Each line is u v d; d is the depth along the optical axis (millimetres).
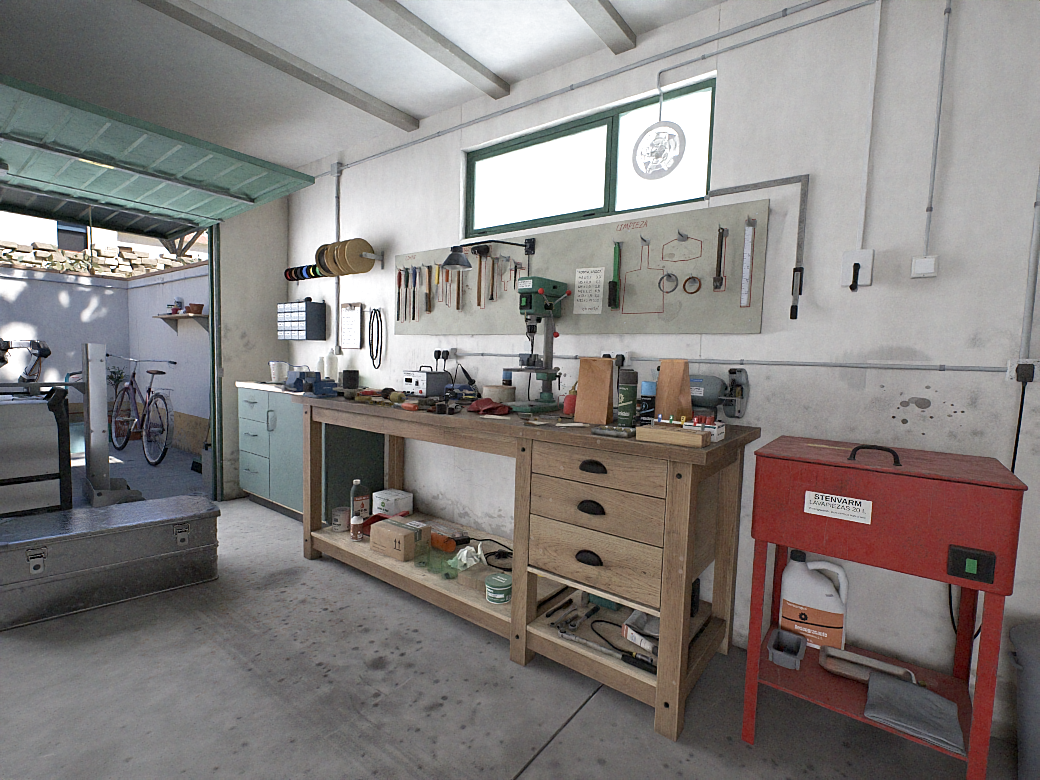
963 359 1557
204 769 1344
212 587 2365
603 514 1603
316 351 3774
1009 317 1490
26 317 5639
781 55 1823
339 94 2622
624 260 2197
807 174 1775
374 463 3262
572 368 2417
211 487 4033
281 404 3255
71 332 5955
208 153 2306
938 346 1591
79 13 2117
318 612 2168
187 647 1887
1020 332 1477
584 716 1587
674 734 1489
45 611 2036
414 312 2995
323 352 3717
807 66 1775
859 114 1690
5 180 2741
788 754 1458
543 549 1755
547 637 1765
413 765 1378
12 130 2159
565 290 2336
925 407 1617
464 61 2299
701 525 1783
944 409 1589
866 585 1734
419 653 1894
